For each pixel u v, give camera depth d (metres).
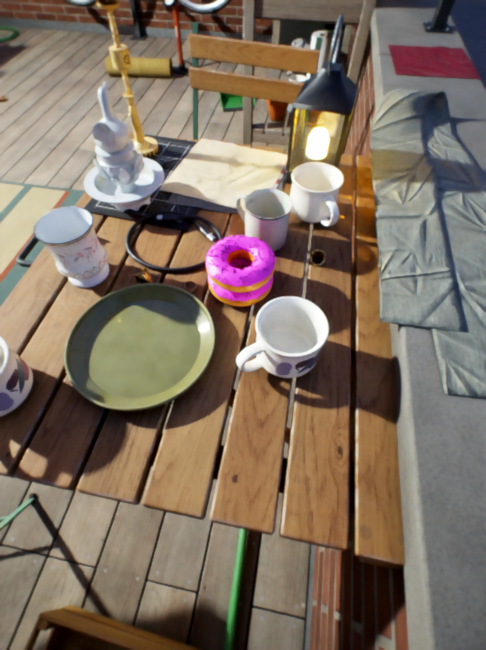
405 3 1.316
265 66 1.067
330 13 1.327
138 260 0.595
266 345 0.419
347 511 0.385
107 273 0.582
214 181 0.726
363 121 1.271
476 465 0.375
